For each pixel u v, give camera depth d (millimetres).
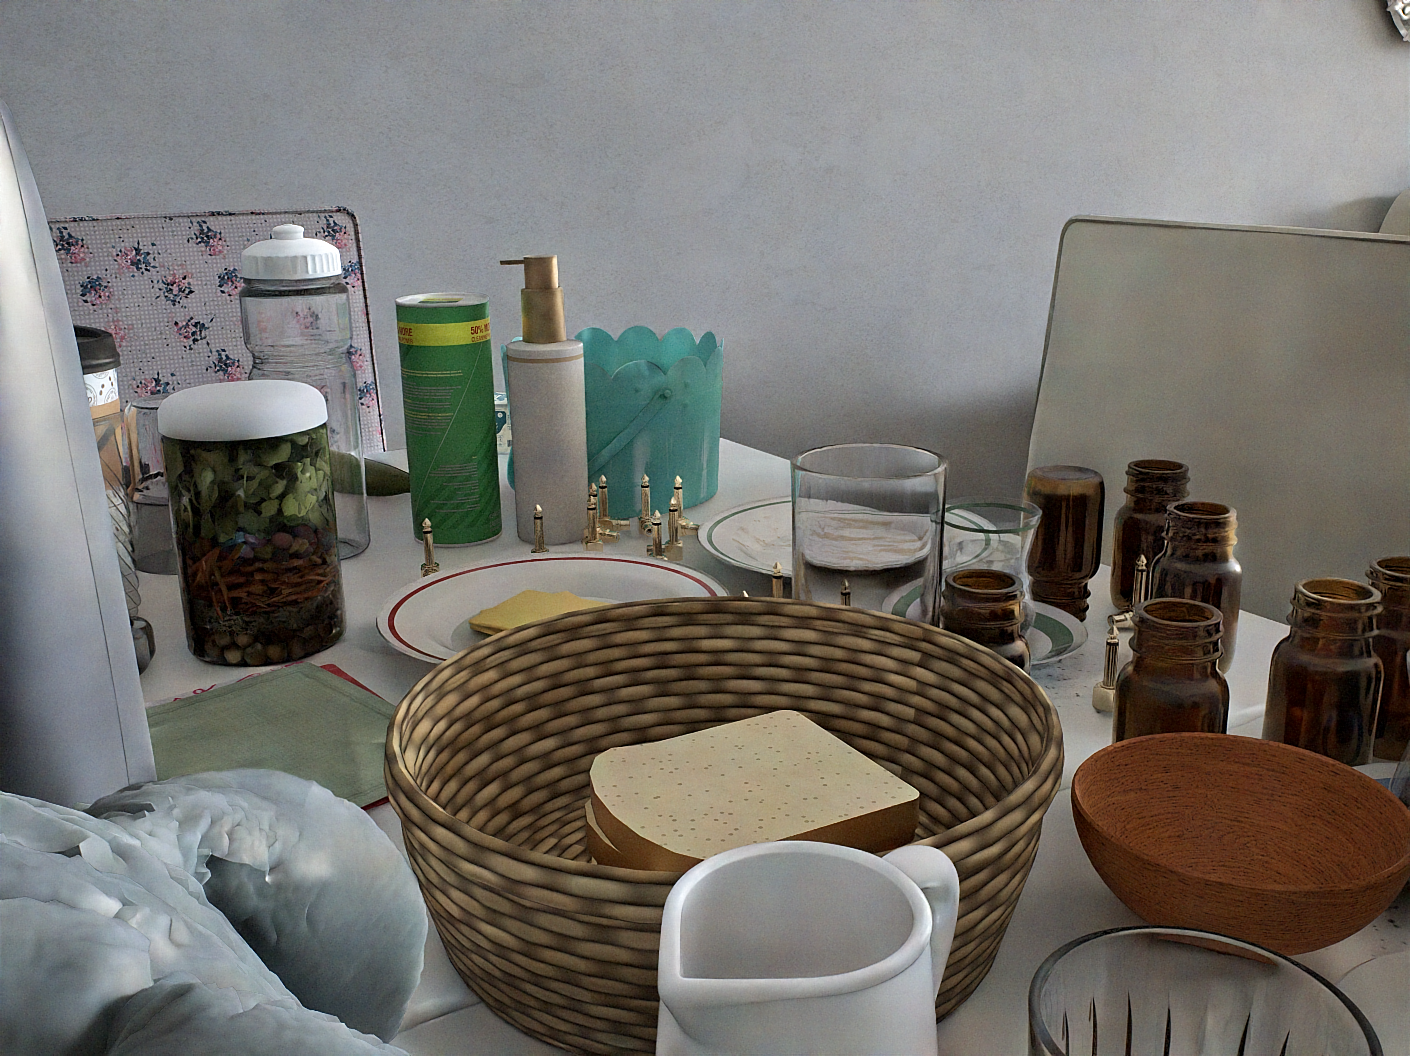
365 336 1636
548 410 978
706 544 933
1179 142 2809
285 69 1845
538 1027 452
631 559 903
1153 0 2676
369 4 1883
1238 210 2958
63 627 422
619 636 625
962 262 2571
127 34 1733
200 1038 148
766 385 2395
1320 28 2961
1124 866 477
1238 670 764
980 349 2648
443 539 1002
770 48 2240
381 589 917
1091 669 768
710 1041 314
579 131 2094
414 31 1925
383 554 992
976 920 442
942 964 384
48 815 184
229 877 221
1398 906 534
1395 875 458
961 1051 454
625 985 416
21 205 402
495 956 442
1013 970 497
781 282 2361
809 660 627
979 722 567
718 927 367
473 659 576
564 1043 448
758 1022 310
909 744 602
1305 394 1079
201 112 1801
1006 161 2570
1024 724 530
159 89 1768
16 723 414
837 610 617
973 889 436
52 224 1456
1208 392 1157
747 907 371
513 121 2034
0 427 398
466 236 2037
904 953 318
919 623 596
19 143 405
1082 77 2623
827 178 2361
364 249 1960
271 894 229
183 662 796
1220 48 2809
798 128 2305
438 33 1944
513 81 2019
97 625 438
